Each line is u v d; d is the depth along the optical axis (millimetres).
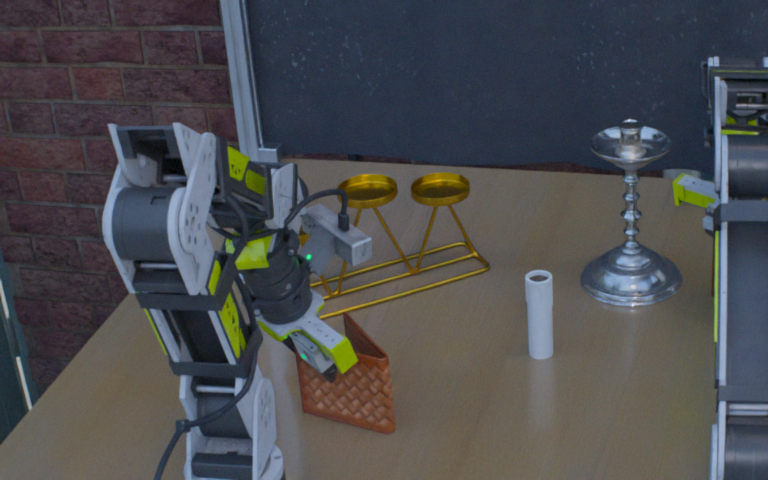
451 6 1958
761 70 1355
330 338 1372
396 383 1567
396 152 2108
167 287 1096
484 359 1597
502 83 1996
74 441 1508
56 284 2860
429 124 2057
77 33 2562
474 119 2032
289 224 1388
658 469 1388
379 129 2100
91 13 2533
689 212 1879
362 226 1917
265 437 1270
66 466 1467
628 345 1598
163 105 2586
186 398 1228
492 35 1964
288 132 2133
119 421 1538
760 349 1193
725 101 1202
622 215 1682
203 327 1218
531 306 1560
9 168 2760
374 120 2095
